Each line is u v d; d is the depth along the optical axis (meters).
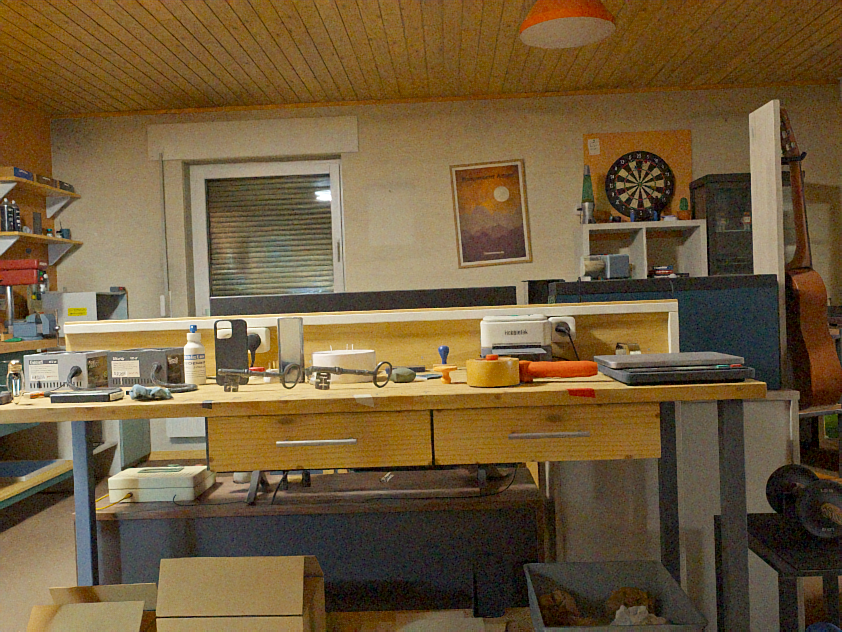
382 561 2.201
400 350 2.135
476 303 2.327
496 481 2.405
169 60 4.399
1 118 4.902
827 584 1.959
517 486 2.331
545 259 5.425
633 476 2.177
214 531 2.213
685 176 5.376
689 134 5.370
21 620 2.710
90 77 4.661
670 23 4.100
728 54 4.680
